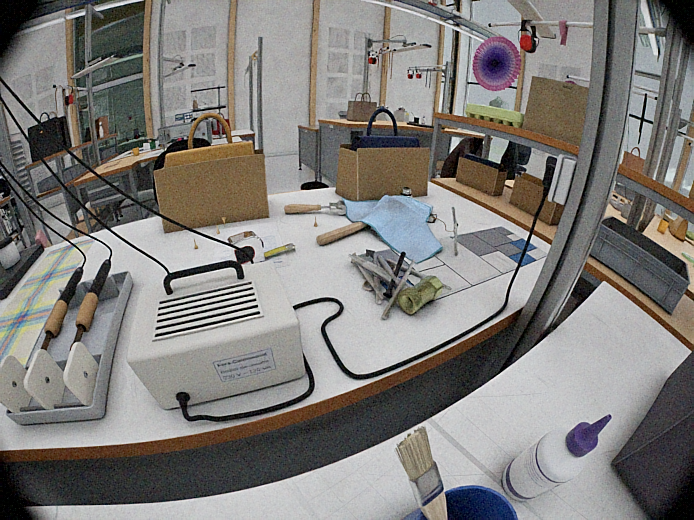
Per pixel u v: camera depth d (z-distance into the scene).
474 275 0.565
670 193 0.353
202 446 0.268
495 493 0.136
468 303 0.485
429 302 0.486
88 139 2.302
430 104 6.380
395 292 0.473
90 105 1.790
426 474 0.126
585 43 2.898
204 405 0.286
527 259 0.641
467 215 0.877
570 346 0.380
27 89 1.981
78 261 0.527
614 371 0.314
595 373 0.320
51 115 2.592
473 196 1.082
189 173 0.639
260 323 0.276
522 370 0.348
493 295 0.508
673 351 0.314
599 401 0.273
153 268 0.530
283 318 0.285
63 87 1.195
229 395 0.296
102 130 2.536
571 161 0.302
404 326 0.433
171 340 0.241
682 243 1.079
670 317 0.412
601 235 0.641
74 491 0.243
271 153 5.454
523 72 4.585
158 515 0.152
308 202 0.893
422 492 0.123
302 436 0.408
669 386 0.209
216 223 0.726
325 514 0.194
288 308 0.299
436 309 0.470
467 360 0.545
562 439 0.161
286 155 5.604
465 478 0.223
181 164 0.639
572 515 0.148
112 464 0.253
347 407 0.373
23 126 2.266
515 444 0.249
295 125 5.350
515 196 1.023
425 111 6.438
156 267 0.534
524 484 0.174
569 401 0.287
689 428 0.096
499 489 0.203
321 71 4.909
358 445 0.549
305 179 3.901
